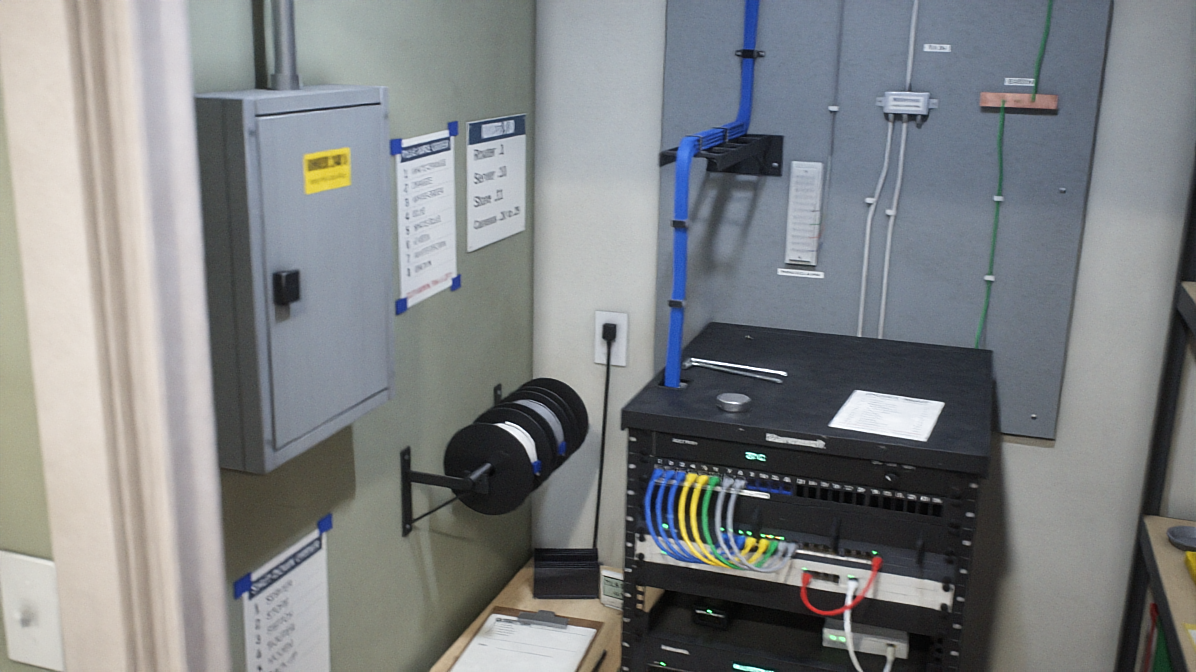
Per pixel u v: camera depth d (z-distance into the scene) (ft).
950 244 7.189
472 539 7.660
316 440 5.070
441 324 6.868
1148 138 6.742
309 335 4.921
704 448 5.789
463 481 6.342
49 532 3.468
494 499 6.649
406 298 6.390
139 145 3.101
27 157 3.089
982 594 7.721
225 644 3.905
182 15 3.341
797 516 5.709
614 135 7.779
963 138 7.016
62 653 3.549
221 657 3.857
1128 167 6.814
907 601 5.638
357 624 6.263
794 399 6.055
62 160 3.054
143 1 3.183
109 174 3.130
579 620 7.554
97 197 3.111
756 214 7.537
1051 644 7.652
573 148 7.895
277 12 4.767
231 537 5.075
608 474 8.406
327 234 4.973
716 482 5.744
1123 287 6.981
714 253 7.691
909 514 5.523
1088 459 7.289
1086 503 7.359
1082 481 7.334
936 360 6.845
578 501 8.540
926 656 5.998
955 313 7.280
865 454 5.478
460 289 7.070
